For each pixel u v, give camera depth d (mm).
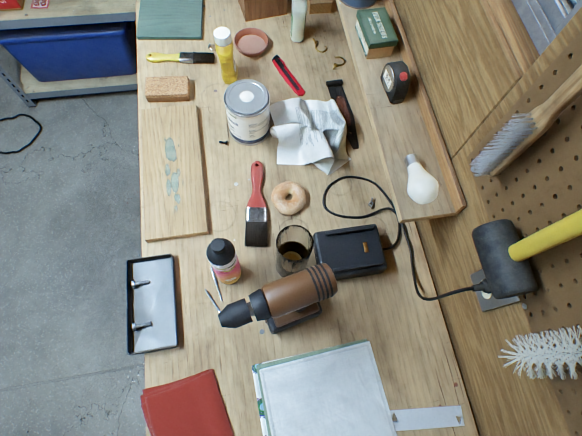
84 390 1560
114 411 1539
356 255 856
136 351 794
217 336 818
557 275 494
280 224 923
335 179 978
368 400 788
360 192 969
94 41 1787
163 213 894
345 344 827
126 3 1657
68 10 1620
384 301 870
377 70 862
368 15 859
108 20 1656
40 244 1769
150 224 882
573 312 476
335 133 993
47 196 1858
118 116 2053
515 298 611
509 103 572
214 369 794
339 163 993
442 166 766
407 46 854
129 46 1880
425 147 793
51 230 1797
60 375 1574
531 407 616
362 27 853
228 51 965
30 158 1927
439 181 765
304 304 648
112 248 1785
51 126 2003
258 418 766
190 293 848
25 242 1768
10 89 2071
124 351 1624
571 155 448
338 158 989
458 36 675
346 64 1122
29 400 1534
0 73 1808
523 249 484
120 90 2040
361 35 872
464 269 759
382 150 784
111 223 1829
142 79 1054
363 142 1025
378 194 970
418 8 800
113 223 1830
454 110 719
